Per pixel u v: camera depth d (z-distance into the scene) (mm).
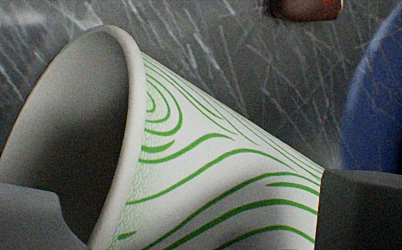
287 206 151
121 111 183
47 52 176
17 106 177
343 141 230
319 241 124
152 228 121
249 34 202
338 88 223
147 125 121
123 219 116
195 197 128
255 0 200
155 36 189
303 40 211
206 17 194
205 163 132
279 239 148
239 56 203
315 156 226
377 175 111
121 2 182
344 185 107
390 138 239
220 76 202
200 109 140
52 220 67
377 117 234
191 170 128
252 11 200
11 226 65
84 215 185
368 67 226
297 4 193
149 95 126
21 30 172
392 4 223
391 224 91
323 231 121
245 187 140
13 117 177
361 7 218
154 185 120
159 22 188
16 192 89
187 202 126
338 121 226
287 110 216
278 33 206
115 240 116
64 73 170
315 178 169
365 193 97
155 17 187
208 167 132
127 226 117
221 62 200
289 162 161
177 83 140
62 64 168
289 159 163
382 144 238
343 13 215
